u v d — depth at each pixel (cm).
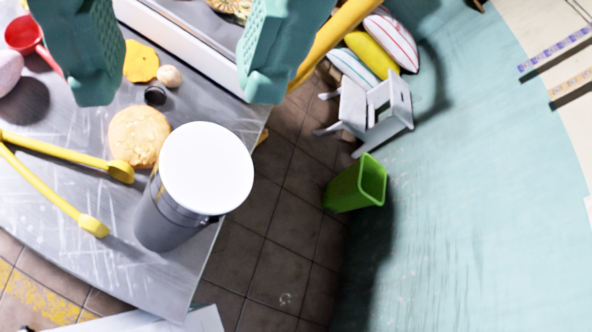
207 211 18.9
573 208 71.5
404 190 150.4
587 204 66.8
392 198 155.3
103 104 9.1
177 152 19.1
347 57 200.7
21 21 27.4
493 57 136.2
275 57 9.7
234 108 48.3
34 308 72.9
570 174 76.9
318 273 149.6
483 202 105.8
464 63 156.1
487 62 138.9
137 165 34.5
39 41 29.0
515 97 113.0
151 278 32.0
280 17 8.1
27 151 27.3
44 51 29.0
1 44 26.9
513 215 91.5
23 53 28.0
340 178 161.6
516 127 106.5
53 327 74.9
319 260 153.1
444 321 93.8
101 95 8.7
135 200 34.1
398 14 203.9
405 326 106.4
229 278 121.8
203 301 111.6
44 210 26.9
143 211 25.1
